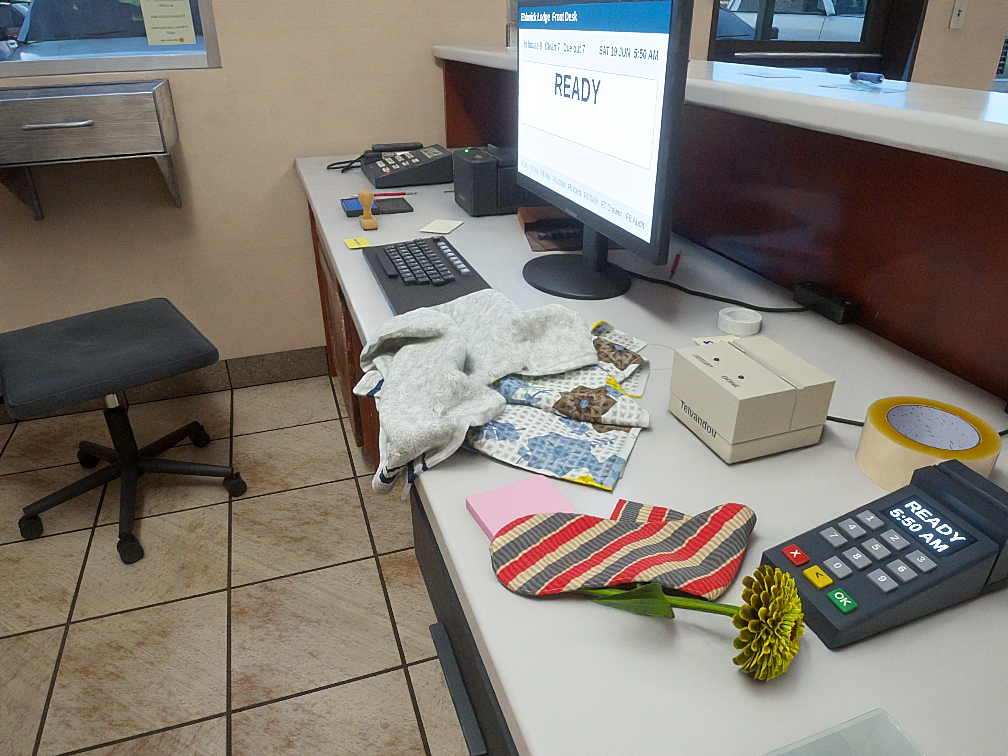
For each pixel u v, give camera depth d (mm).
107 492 1831
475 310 820
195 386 2295
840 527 512
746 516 535
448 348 700
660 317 965
